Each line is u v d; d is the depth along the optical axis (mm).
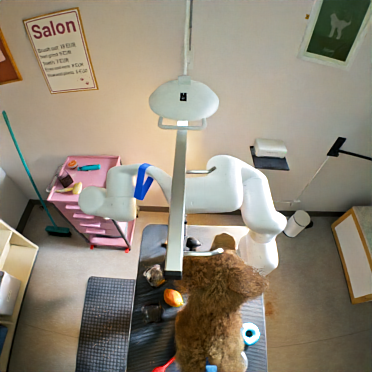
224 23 746
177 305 834
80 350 1330
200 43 829
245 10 690
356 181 1560
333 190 1690
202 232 1084
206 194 433
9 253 1679
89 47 836
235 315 443
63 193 1239
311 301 1573
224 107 1113
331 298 1572
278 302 1589
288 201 1863
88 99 1082
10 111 1111
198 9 704
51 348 1317
